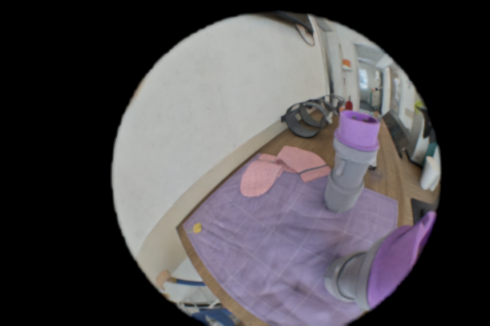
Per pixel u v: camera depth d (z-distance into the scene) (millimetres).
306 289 110
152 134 131
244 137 342
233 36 139
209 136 251
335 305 76
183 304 131
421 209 137
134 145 99
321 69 590
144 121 103
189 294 226
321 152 327
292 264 145
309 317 70
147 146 129
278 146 389
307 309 83
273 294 111
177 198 220
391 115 797
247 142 352
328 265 131
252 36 174
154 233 159
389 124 852
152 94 91
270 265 148
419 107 63
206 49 122
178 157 201
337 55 891
